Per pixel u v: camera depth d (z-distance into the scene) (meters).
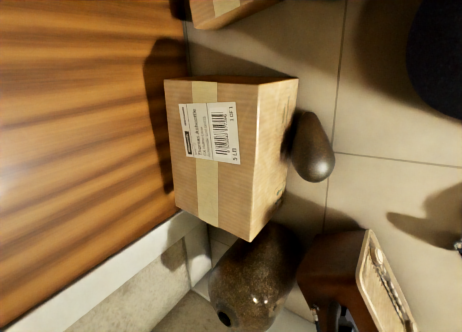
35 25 0.295
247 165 0.334
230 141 0.337
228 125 0.330
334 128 0.377
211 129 0.352
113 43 0.377
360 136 0.358
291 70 0.388
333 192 0.413
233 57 0.444
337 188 0.406
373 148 0.353
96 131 0.377
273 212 0.443
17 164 0.303
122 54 0.391
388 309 0.331
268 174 0.375
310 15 0.346
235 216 0.383
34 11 0.293
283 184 0.452
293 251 0.459
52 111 0.324
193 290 0.658
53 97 0.323
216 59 0.468
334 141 0.384
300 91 0.390
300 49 0.369
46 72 0.312
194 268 0.649
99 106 0.374
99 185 0.395
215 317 0.585
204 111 0.348
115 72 0.386
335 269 0.325
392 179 0.351
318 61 0.360
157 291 0.563
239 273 0.395
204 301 0.629
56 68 0.320
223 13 0.364
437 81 0.212
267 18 0.384
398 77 0.309
